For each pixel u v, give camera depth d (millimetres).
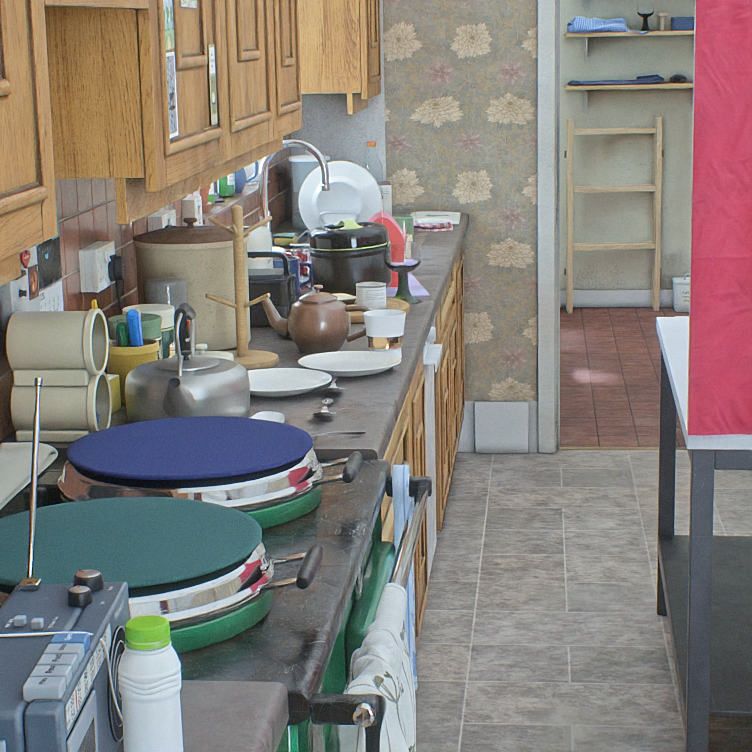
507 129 6115
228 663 1890
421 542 4125
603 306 9538
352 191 5321
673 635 3813
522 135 6114
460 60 6080
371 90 5764
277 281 3887
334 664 2217
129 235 3775
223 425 2640
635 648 4352
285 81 3842
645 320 9095
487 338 6284
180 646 1916
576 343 8488
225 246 3596
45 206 1984
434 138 6148
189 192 3031
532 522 5467
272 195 5773
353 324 3934
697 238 3116
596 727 3871
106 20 2519
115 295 3651
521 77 6071
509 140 6123
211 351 3327
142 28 2518
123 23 2517
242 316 3456
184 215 4322
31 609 1611
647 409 7018
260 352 3520
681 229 9418
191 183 3048
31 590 1664
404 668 2044
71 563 1971
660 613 4589
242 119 3275
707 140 3078
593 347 8374
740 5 3027
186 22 2775
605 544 5221
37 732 1371
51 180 2009
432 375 4736
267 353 3508
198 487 2349
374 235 4235
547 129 6087
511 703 4017
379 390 3217
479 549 5198
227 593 1956
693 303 3142
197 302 3595
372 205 5341
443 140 6146
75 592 1613
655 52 9230
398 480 2704
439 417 4848
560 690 4089
